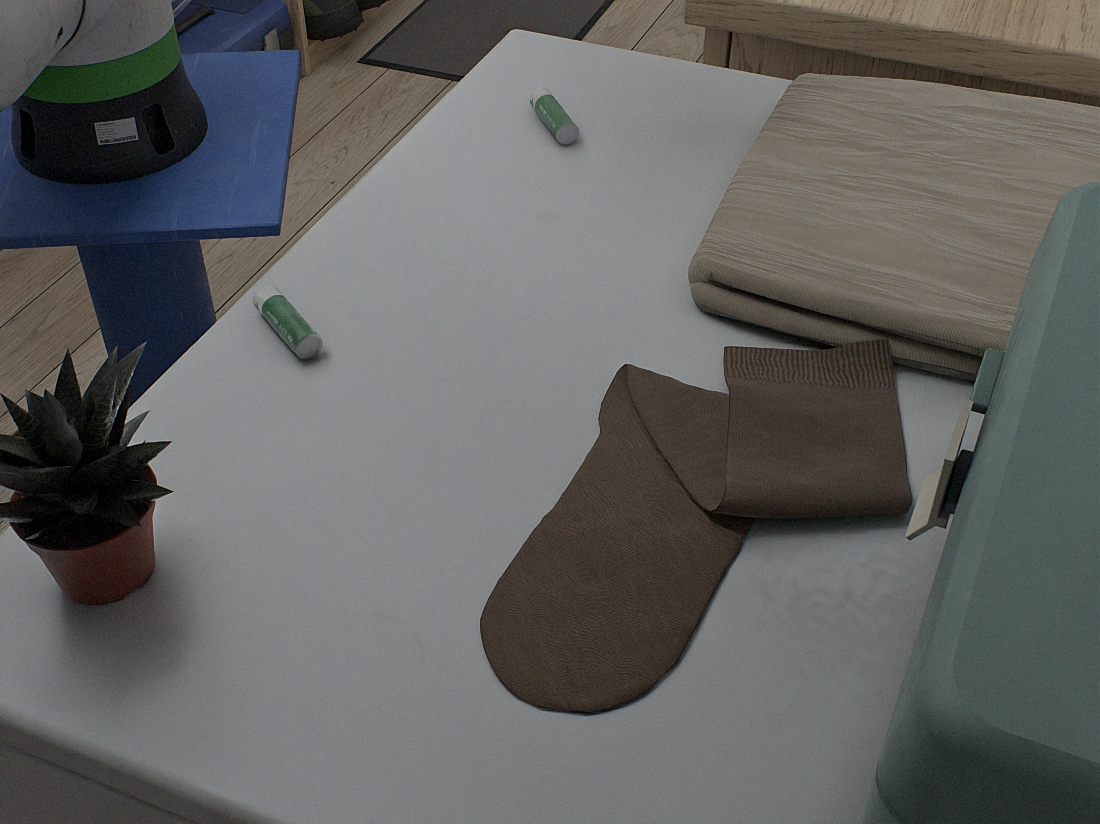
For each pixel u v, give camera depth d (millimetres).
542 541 531
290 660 490
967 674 312
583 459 572
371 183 745
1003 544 344
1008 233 655
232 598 513
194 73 1163
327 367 620
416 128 792
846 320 621
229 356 627
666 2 2934
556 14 2873
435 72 2674
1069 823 299
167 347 1169
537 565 522
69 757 467
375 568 524
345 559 528
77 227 976
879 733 465
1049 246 456
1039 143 718
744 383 601
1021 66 822
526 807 443
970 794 307
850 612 507
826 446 567
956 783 307
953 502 417
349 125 2514
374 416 594
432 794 447
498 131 789
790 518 545
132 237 977
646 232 707
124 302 1131
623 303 658
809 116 746
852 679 483
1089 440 374
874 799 334
